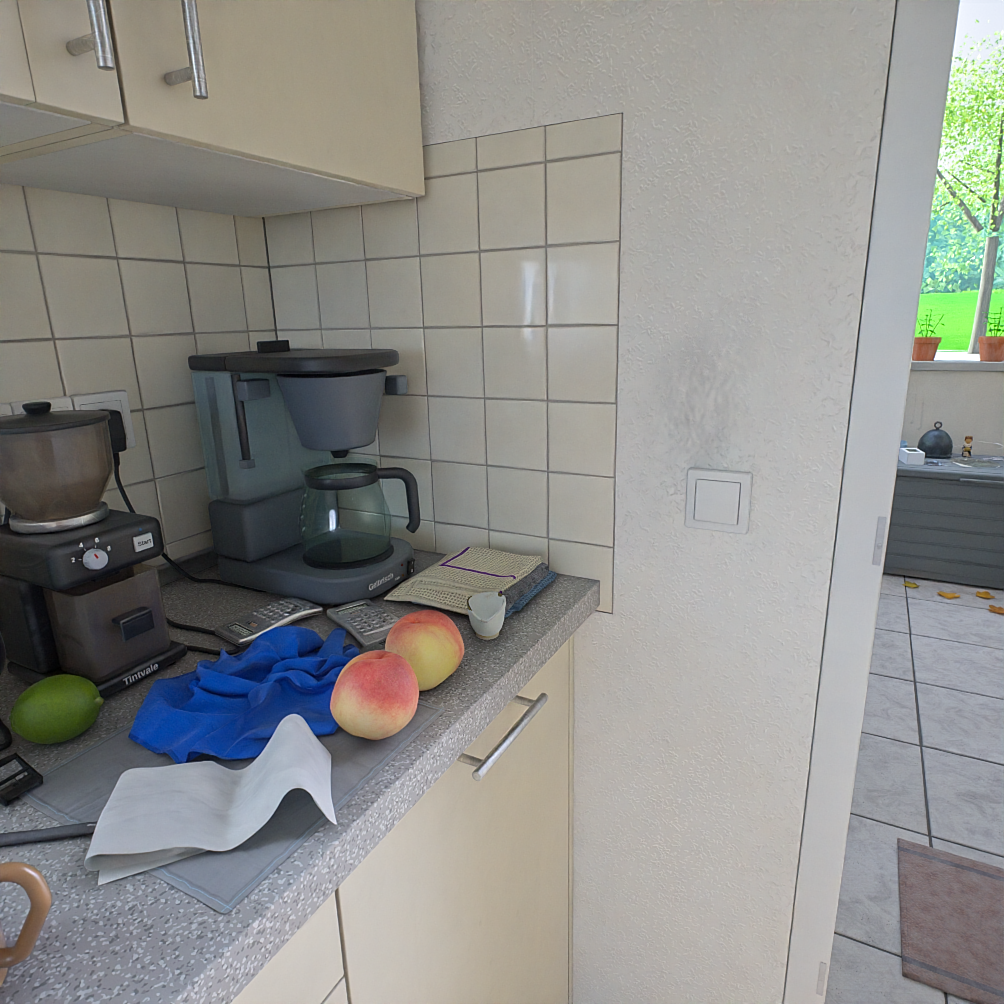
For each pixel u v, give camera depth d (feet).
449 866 2.449
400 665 2.010
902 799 5.932
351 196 3.011
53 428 2.122
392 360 2.967
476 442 3.348
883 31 2.205
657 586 3.077
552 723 3.214
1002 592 10.100
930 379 11.476
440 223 3.142
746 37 2.389
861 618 2.691
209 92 2.056
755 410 2.686
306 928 1.781
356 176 2.658
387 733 1.969
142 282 3.084
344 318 3.546
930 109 2.198
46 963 1.351
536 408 3.144
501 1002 3.021
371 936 2.053
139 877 1.555
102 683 2.263
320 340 3.662
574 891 3.778
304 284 3.617
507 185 2.942
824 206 2.404
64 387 2.838
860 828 5.612
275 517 3.205
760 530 2.794
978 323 40.283
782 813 3.062
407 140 2.911
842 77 2.287
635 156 2.663
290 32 2.301
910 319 2.366
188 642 2.690
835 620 2.741
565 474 3.161
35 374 2.729
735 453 2.764
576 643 3.362
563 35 2.679
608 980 3.823
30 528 2.215
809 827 3.017
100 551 2.178
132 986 1.299
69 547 2.131
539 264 2.963
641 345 2.838
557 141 2.793
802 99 2.356
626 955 3.713
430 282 3.246
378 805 1.787
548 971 3.545
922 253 2.303
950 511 10.170
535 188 2.887
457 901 2.535
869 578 2.640
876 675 7.931
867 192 2.334
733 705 3.045
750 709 3.011
